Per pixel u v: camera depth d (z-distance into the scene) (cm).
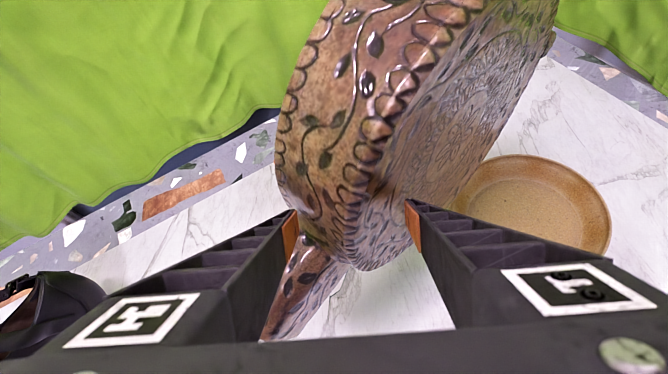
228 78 52.1
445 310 35.4
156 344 6.3
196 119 53.4
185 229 48.2
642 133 41.2
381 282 38.3
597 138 42.1
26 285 36.7
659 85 43.7
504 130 45.7
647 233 35.1
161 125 52.8
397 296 37.1
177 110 52.0
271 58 50.4
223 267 9.9
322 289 20.8
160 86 48.4
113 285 45.7
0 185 46.9
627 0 44.2
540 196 39.3
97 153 49.5
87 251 50.1
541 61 50.9
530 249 9.4
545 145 43.2
